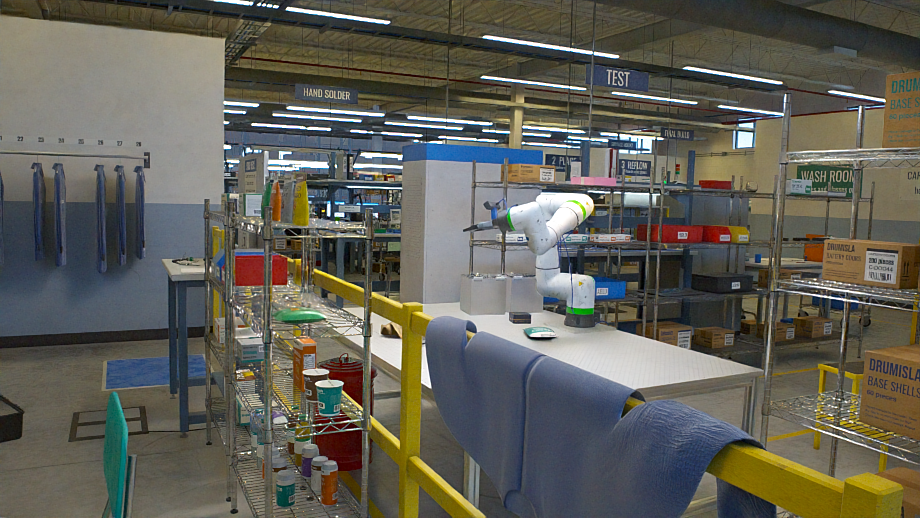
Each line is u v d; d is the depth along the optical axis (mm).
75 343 5824
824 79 16406
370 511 2926
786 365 5828
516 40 9708
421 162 5372
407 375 2083
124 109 5828
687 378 2502
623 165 19182
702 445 1011
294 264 3360
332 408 2306
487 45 8250
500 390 1543
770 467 931
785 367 5755
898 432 2201
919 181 8949
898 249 2294
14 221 5539
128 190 5904
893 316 8657
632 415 1151
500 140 14192
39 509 2811
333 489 2397
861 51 8267
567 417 1312
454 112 26623
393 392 3970
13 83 5440
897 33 8497
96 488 3040
